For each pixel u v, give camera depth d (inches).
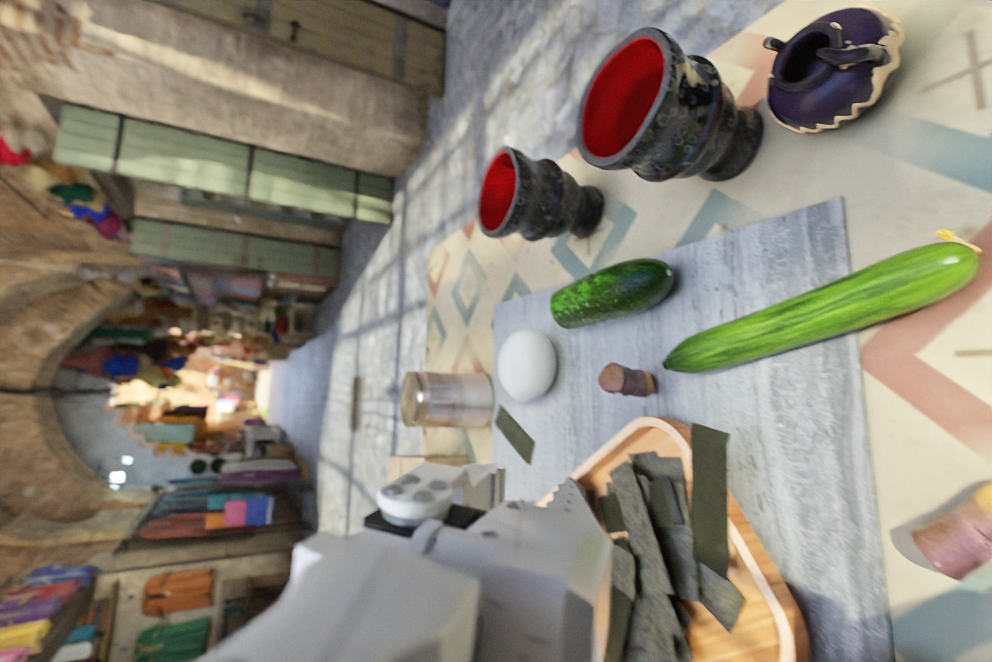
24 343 307.74
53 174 146.02
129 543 252.32
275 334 317.39
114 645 209.03
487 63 103.26
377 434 153.63
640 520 13.78
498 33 99.63
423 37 124.98
